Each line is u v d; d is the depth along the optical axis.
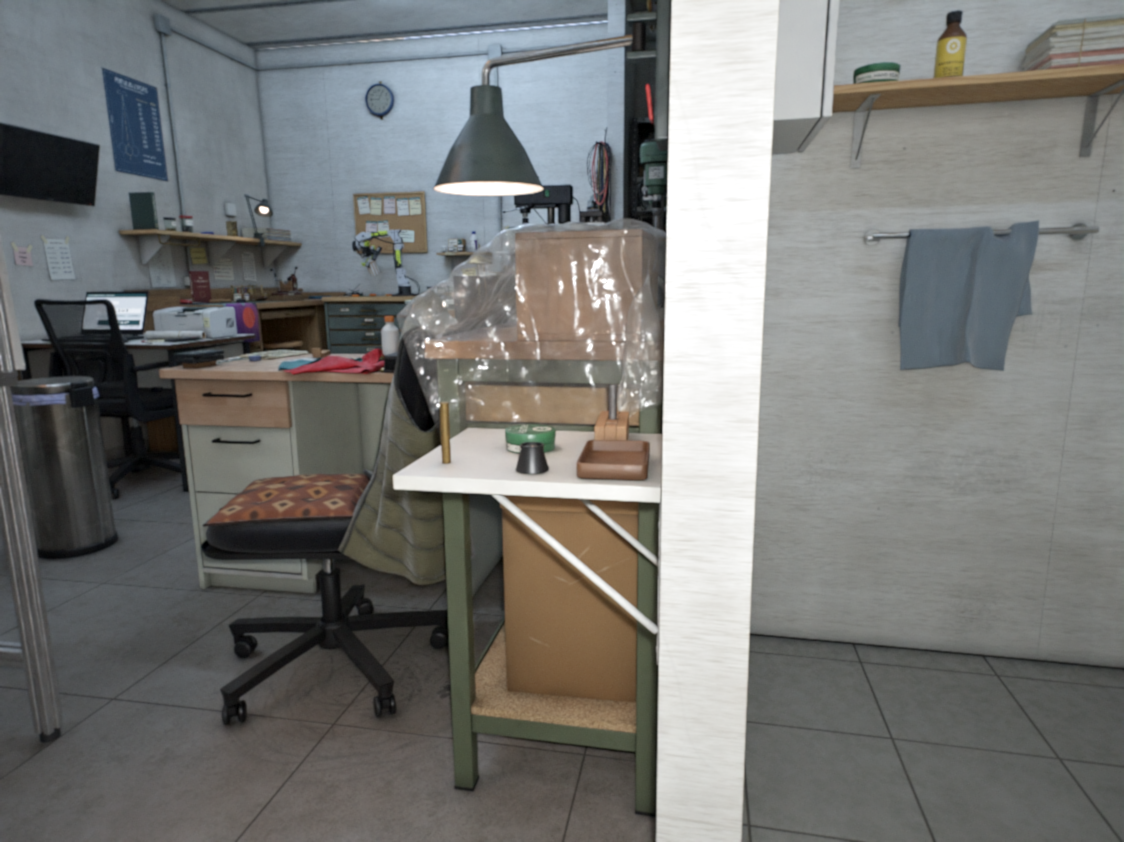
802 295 1.875
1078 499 1.837
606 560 1.386
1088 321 1.756
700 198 0.717
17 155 3.470
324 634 1.863
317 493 1.769
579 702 1.437
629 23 0.835
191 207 4.819
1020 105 1.698
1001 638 1.943
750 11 0.677
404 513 1.594
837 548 1.984
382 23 4.912
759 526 2.016
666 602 0.808
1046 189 1.720
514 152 0.912
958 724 1.664
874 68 1.605
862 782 1.475
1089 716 1.694
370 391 2.651
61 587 2.472
